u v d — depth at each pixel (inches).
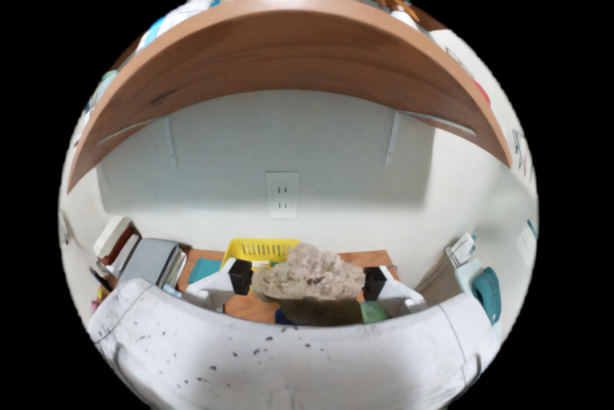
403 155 10.75
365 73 3.08
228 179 11.88
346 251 18.40
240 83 5.05
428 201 13.92
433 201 13.92
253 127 9.44
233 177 11.81
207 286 2.47
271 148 10.56
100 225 12.22
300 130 9.80
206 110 8.05
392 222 15.70
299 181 12.39
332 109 8.81
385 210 14.56
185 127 8.50
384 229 16.34
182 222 14.56
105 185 8.98
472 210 15.24
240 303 12.59
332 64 2.91
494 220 12.14
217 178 11.73
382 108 8.41
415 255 21.03
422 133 9.18
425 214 15.19
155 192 11.73
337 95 8.11
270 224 15.15
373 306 12.43
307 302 3.12
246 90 6.99
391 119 8.88
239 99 7.98
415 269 24.70
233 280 3.02
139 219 13.86
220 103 7.92
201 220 14.49
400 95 4.21
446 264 27.40
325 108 8.77
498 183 9.89
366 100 8.17
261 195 13.05
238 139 9.89
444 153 9.98
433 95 2.36
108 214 12.44
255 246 15.41
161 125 7.72
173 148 9.24
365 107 8.53
